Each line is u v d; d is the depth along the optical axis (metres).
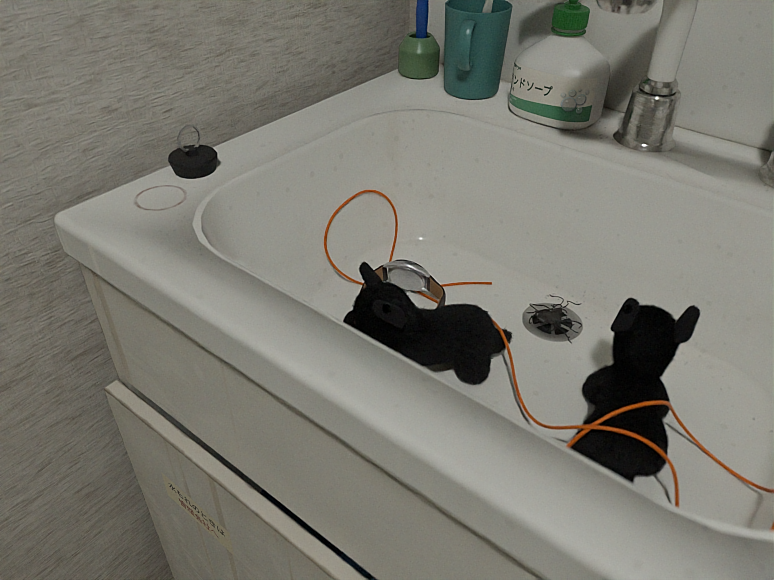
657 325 0.476
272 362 0.387
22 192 0.527
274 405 0.436
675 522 0.298
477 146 0.663
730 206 0.535
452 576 0.392
